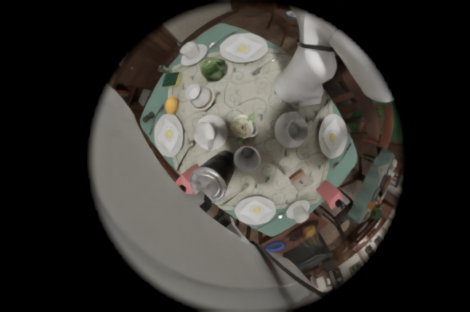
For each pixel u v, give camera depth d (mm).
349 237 1801
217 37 249
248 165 340
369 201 496
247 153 408
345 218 905
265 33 676
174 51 732
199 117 374
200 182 230
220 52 269
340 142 361
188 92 254
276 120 349
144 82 592
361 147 1049
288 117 350
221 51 268
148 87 708
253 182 444
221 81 330
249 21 577
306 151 395
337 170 414
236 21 579
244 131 175
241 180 443
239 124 159
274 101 347
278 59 287
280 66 298
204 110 366
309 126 365
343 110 361
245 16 518
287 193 455
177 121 362
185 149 415
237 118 164
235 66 308
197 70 311
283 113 339
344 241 575
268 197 464
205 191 237
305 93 248
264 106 355
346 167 406
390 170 338
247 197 468
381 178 414
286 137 376
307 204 454
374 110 168
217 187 231
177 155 425
